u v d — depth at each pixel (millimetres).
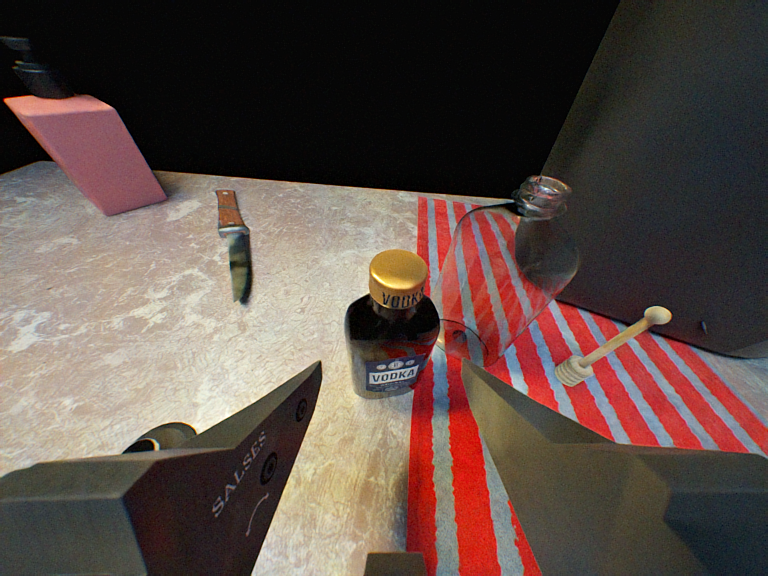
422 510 162
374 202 460
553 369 246
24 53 263
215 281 285
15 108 270
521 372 240
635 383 245
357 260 337
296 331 249
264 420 73
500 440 85
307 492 164
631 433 211
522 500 75
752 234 192
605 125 205
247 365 220
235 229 337
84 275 273
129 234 328
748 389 256
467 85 446
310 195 454
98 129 304
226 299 269
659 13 166
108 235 322
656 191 196
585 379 242
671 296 247
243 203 411
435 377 228
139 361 214
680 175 184
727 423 226
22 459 163
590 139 219
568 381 230
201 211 382
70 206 357
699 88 158
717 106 158
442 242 385
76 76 436
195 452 54
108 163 323
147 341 227
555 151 296
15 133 499
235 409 195
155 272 286
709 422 224
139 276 279
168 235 334
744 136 161
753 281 212
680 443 209
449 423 201
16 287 254
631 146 193
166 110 471
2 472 158
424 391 217
